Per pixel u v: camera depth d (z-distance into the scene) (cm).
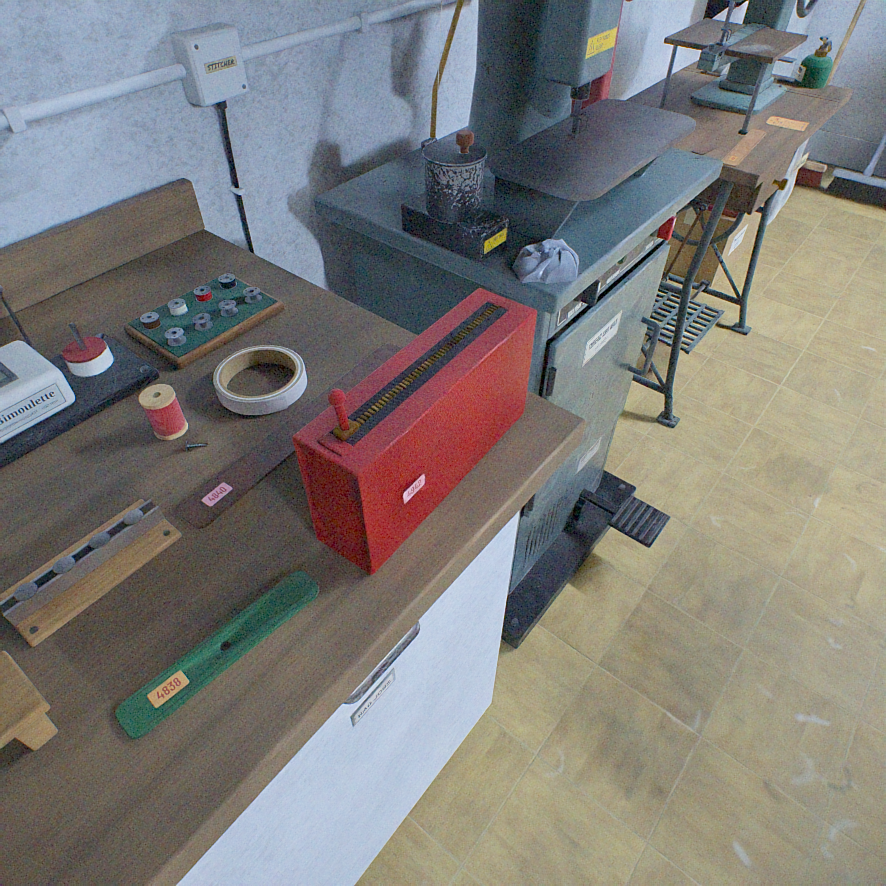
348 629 47.3
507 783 120.3
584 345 100.9
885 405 195.4
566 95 91.5
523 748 124.7
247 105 91.0
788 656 138.2
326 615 48.1
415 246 87.6
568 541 153.3
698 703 131.0
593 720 128.4
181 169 87.7
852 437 185.6
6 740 37.9
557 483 126.5
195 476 57.8
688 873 110.3
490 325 53.1
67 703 43.4
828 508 167.1
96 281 80.8
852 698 131.9
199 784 39.9
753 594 149.0
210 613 48.2
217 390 63.3
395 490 46.5
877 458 179.7
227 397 62.6
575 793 119.1
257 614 47.7
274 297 78.4
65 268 77.8
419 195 87.2
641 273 106.9
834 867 111.0
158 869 36.7
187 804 39.1
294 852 70.8
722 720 128.6
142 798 39.3
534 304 79.8
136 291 79.2
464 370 49.1
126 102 78.1
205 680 44.1
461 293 94.3
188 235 89.1
